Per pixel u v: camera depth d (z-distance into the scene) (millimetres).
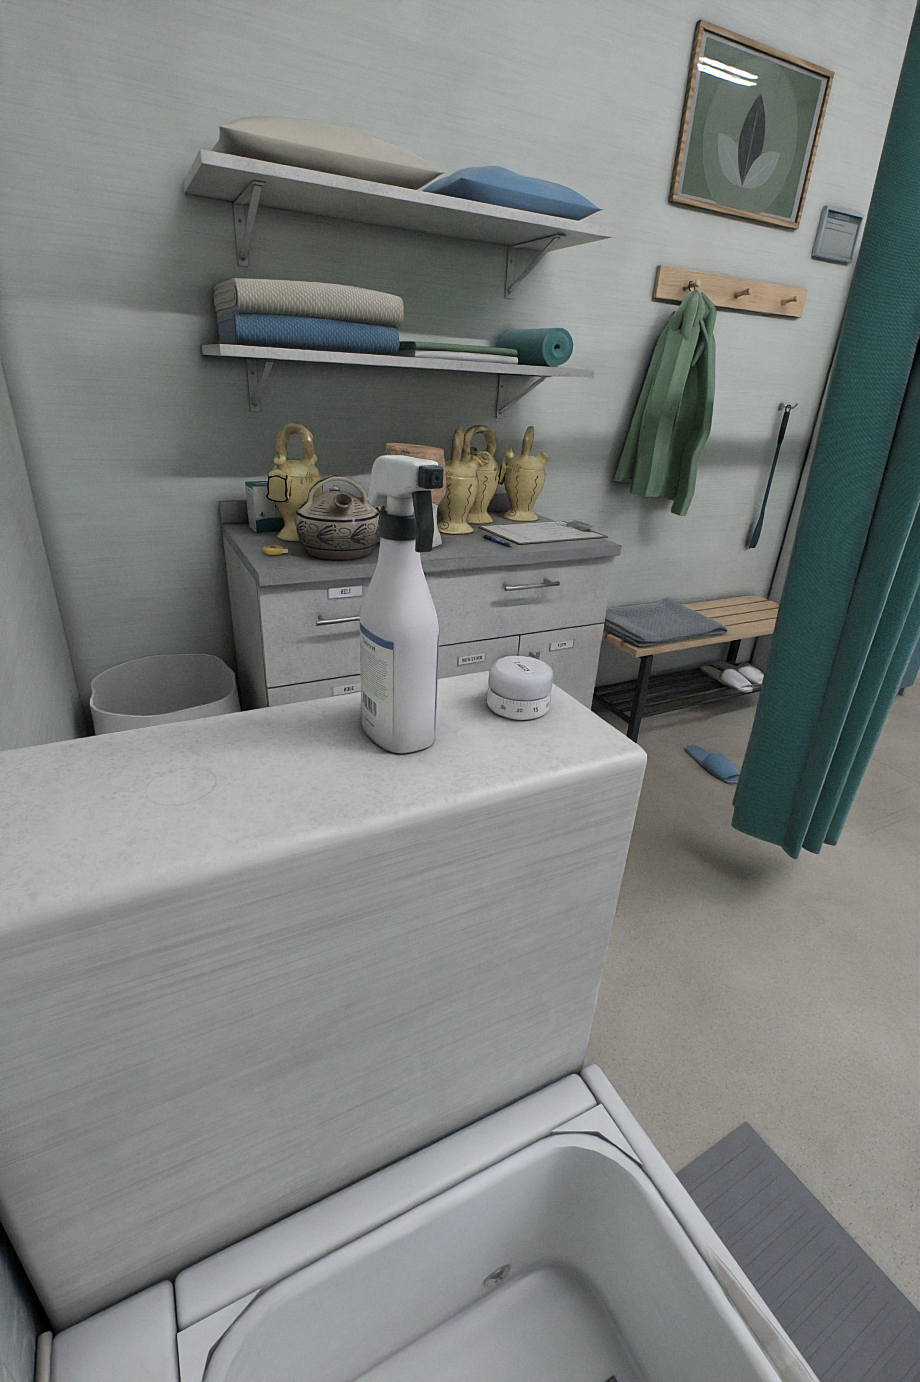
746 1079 1345
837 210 2304
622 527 2479
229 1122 573
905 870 1970
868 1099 1321
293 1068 582
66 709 1520
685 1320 667
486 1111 771
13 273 1411
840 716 1481
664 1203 697
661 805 2206
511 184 1528
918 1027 1479
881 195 1161
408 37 1556
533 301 1959
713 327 2132
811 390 2632
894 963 1643
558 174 1841
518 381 2043
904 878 1937
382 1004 602
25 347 1471
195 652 1933
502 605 1743
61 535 1654
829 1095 1324
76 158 1382
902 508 1280
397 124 1618
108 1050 480
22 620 1161
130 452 1648
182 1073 523
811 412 2683
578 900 677
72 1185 519
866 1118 1286
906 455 1258
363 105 1570
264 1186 634
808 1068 1375
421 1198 690
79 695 1827
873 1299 1024
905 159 1121
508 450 1995
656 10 1780
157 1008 485
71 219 1418
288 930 512
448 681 747
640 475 2277
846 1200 1153
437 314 1849
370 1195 687
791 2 1941
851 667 1435
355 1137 670
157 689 1861
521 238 1745
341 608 1533
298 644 1521
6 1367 499
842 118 2181
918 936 1730
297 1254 638
